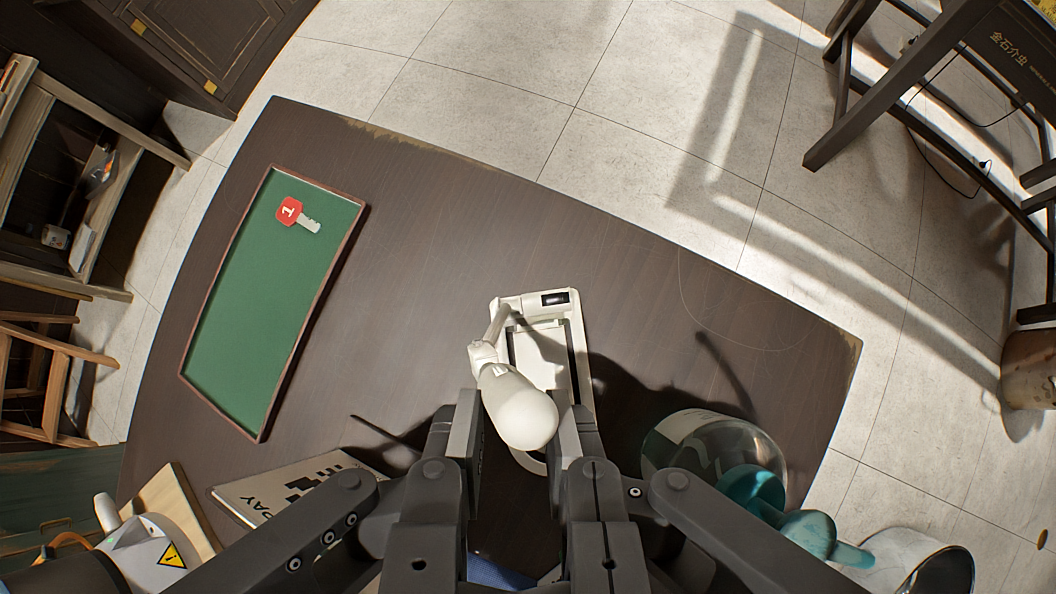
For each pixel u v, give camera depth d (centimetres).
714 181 109.2
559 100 117.2
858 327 98.9
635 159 112.3
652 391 28.5
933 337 95.1
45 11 63.1
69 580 15.7
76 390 124.2
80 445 109.5
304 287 31.7
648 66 116.4
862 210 103.3
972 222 97.6
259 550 6.2
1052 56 27.6
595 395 28.8
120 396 120.2
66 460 71.7
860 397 96.1
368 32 129.6
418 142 33.1
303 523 7.1
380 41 128.1
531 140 116.1
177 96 124.9
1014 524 77.7
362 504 7.9
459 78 121.9
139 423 32.4
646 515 8.3
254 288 32.2
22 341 101.9
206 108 126.2
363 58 127.6
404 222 32.1
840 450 94.7
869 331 98.3
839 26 104.8
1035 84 34.3
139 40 77.6
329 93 126.8
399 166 32.9
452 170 32.3
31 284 96.1
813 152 100.0
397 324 30.9
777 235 105.2
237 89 124.6
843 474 93.5
